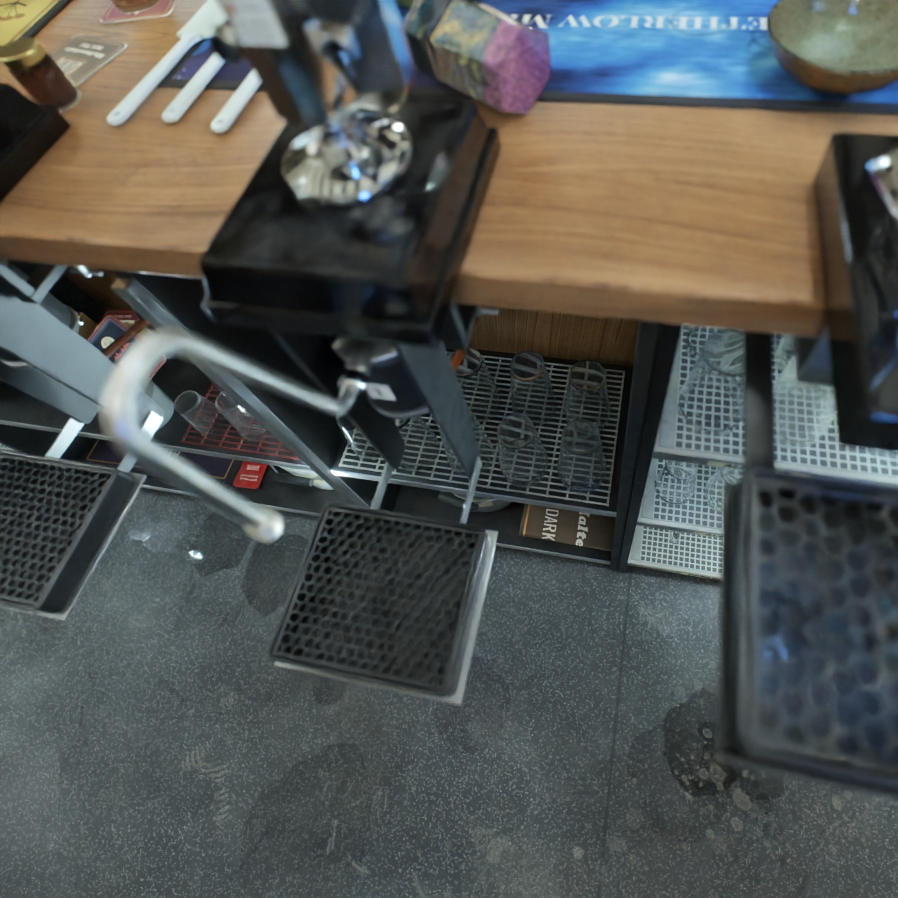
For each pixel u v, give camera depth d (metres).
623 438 1.073
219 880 1.135
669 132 0.550
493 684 1.271
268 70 0.373
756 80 0.577
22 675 1.366
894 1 0.550
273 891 1.119
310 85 0.378
